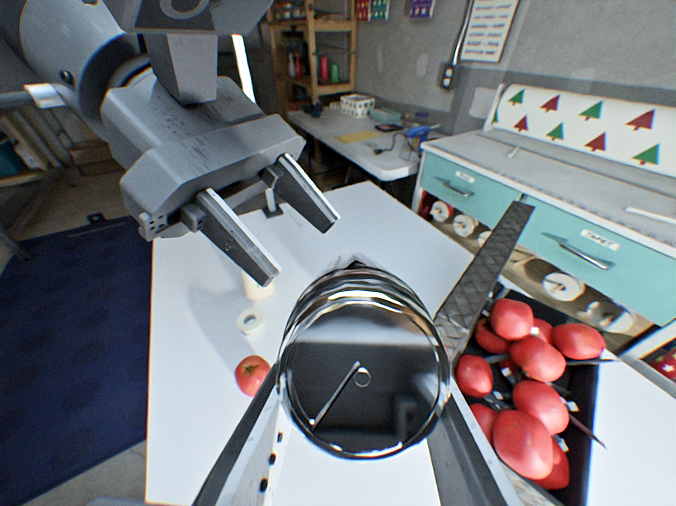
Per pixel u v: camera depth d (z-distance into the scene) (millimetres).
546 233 687
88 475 898
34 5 123
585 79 902
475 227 1016
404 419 73
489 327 426
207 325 533
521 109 896
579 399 379
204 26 117
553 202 644
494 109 1008
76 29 123
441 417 74
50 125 2708
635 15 766
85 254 1756
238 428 67
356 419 74
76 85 129
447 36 1278
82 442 968
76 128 2817
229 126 153
